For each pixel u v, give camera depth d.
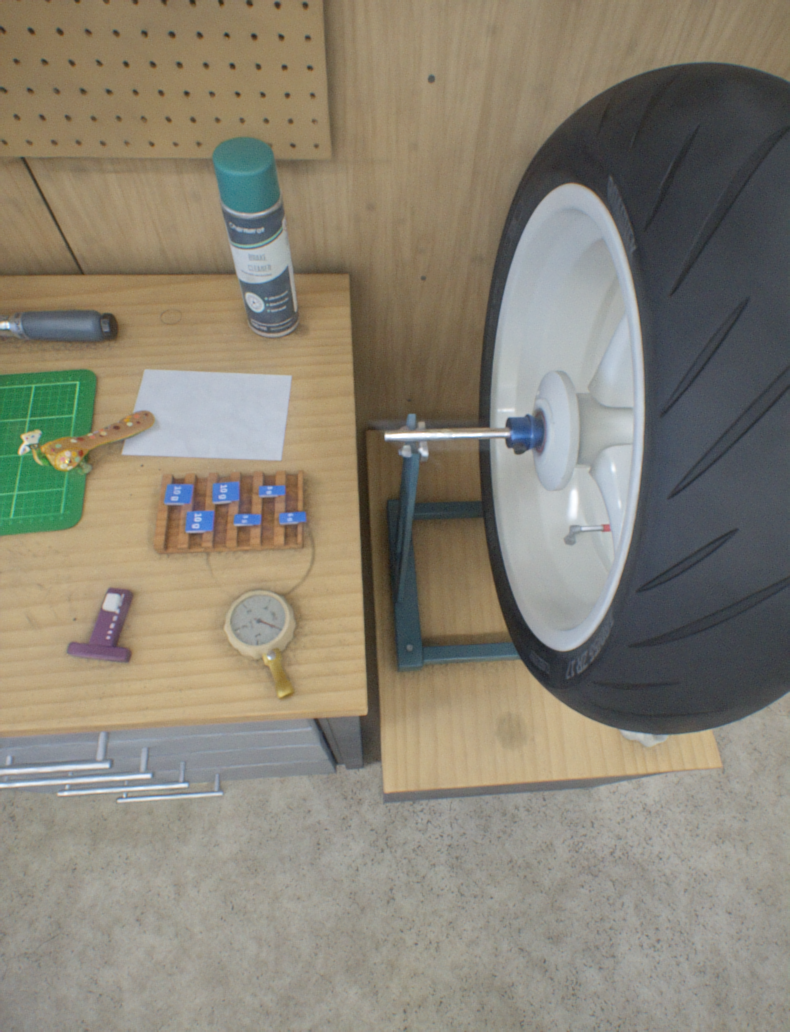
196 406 0.712
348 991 1.174
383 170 0.716
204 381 0.730
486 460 0.886
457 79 0.634
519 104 0.661
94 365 0.733
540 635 0.665
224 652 0.582
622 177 0.406
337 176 0.719
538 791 1.343
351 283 0.860
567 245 0.641
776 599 0.374
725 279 0.349
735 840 1.332
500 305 0.782
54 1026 1.127
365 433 1.186
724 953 1.235
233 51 0.583
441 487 1.101
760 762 1.411
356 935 1.216
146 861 1.255
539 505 0.821
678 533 0.379
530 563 0.786
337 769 1.356
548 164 0.561
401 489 0.778
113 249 0.785
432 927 1.229
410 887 1.259
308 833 1.295
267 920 1.220
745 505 0.356
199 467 0.675
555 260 0.674
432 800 1.337
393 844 1.294
